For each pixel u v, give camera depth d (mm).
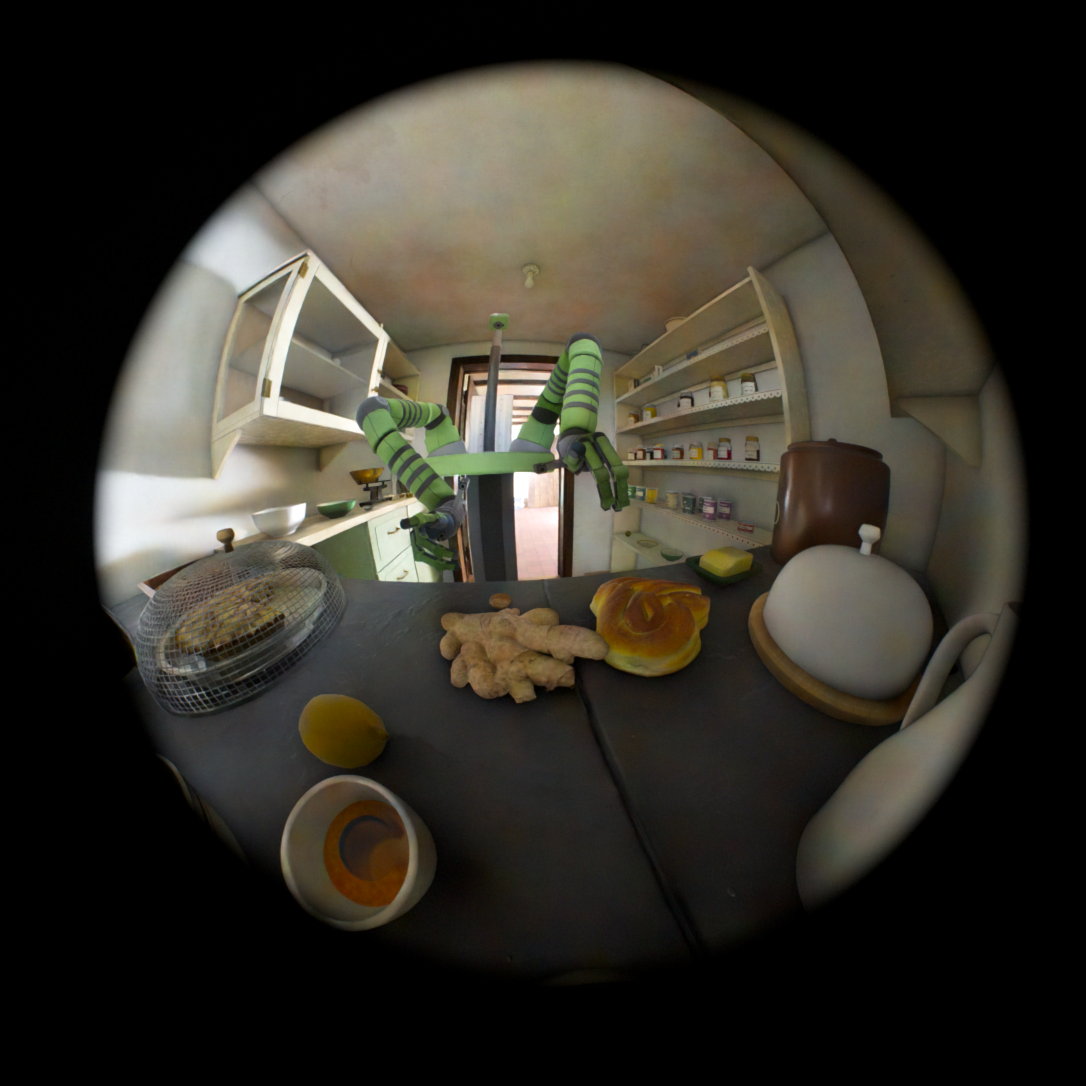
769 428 721
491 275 714
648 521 1951
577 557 2099
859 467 155
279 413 236
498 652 157
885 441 202
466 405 1804
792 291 295
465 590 306
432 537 367
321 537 426
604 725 115
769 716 81
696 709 113
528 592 313
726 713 100
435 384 1502
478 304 970
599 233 441
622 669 165
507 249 534
